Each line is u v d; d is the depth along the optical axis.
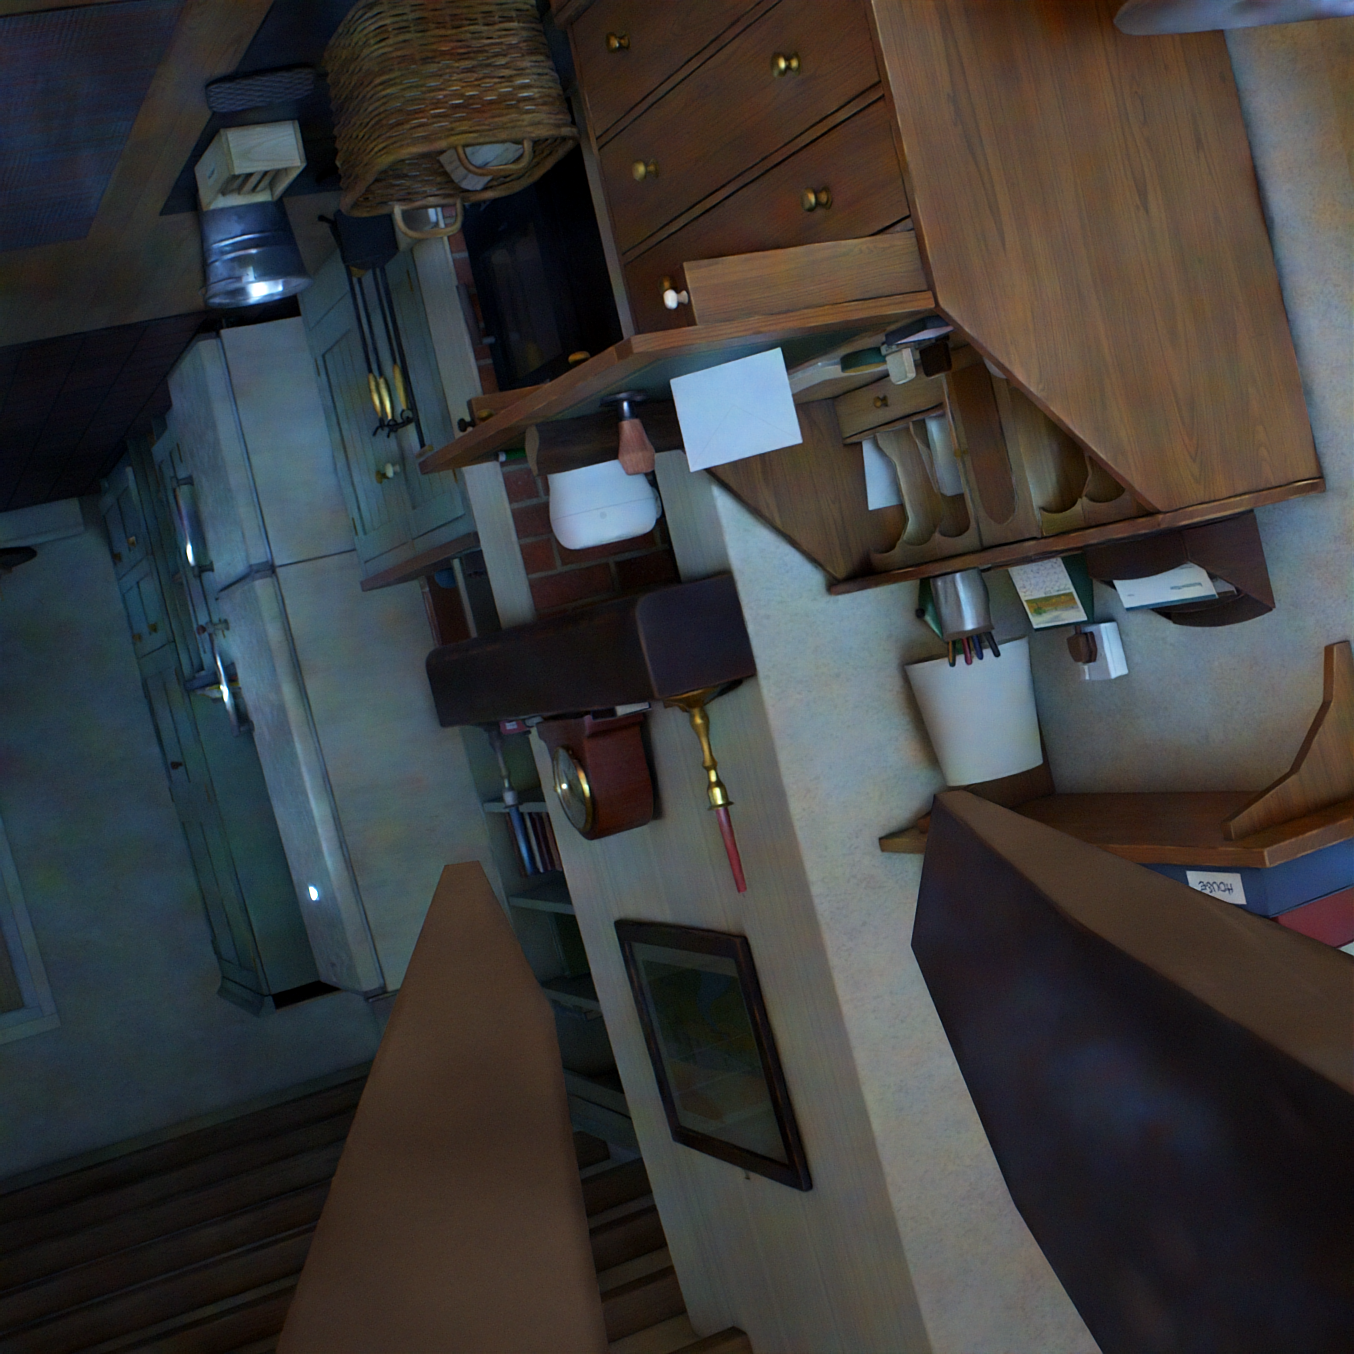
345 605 5.255
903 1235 3.374
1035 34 2.393
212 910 7.582
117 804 7.952
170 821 8.076
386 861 5.308
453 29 2.954
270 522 5.141
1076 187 2.424
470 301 3.786
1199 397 2.523
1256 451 2.572
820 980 3.356
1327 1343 0.076
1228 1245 0.080
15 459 6.442
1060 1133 0.089
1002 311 2.362
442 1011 0.074
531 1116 0.067
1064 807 3.223
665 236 2.871
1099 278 2.441
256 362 5.120
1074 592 2.962
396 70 2.913
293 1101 7.508
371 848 5.285
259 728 5.547
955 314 2.326
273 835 7.010
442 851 5.397
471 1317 0.056
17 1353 5.115
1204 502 2.525
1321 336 2.596
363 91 2.956
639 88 2.824
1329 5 1.981
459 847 5.424
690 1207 4.255
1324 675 2.706
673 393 2.422
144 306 4.683
